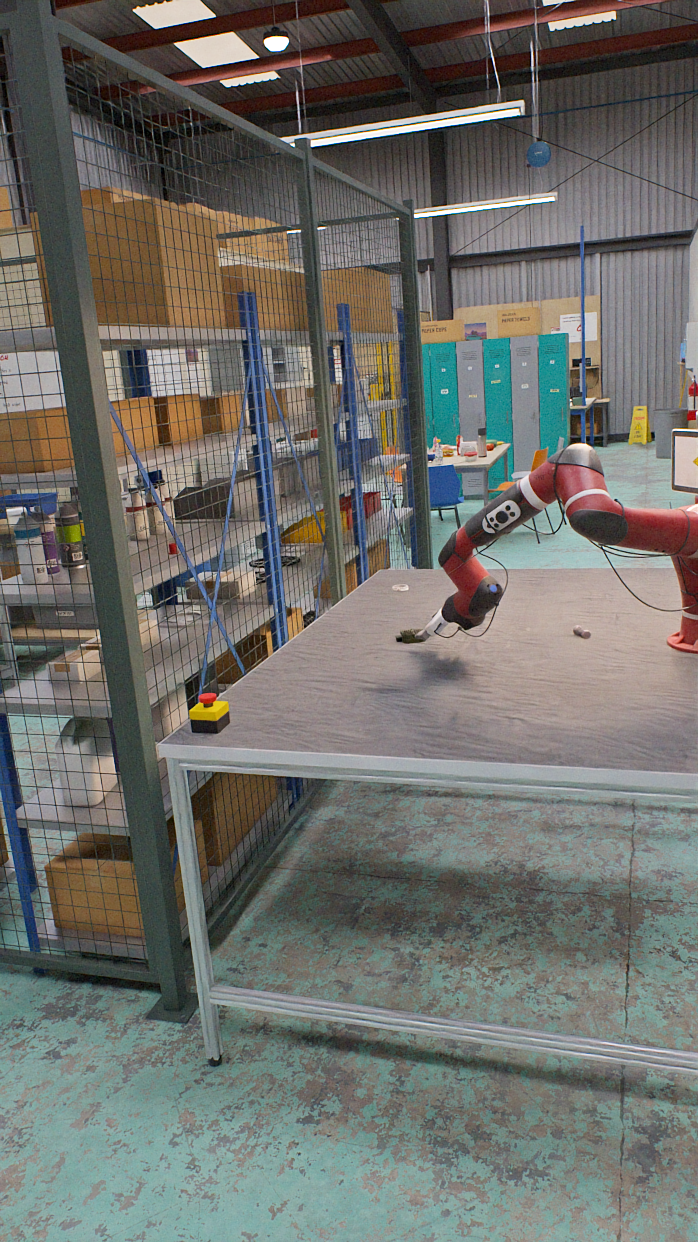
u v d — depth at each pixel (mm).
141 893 2529
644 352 16126
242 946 2874
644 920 2847
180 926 2610
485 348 10829
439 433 11235
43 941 2787
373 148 16480
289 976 2715
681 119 15063
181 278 2784
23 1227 1969
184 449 2841
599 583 3303
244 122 2989
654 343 16045
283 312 3601
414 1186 1994
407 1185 1997
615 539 2146
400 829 3515
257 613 3148
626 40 14282
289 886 3187
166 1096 2297
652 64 14975
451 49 14457
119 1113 2255
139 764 2406
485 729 2098
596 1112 2149
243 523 3355
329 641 2861
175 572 2706
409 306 5152
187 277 2827
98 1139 2183
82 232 2142
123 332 2432
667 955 2677
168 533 3265
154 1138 2173
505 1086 2246
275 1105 2243
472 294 16662
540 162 12610
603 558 7706
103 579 2291
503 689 2338
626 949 2718
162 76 2488
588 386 16442
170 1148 2141
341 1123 2174
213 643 3005
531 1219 1897
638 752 1919
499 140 15893
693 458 2468
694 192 15289
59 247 2095
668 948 2707
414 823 3552
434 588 3416
